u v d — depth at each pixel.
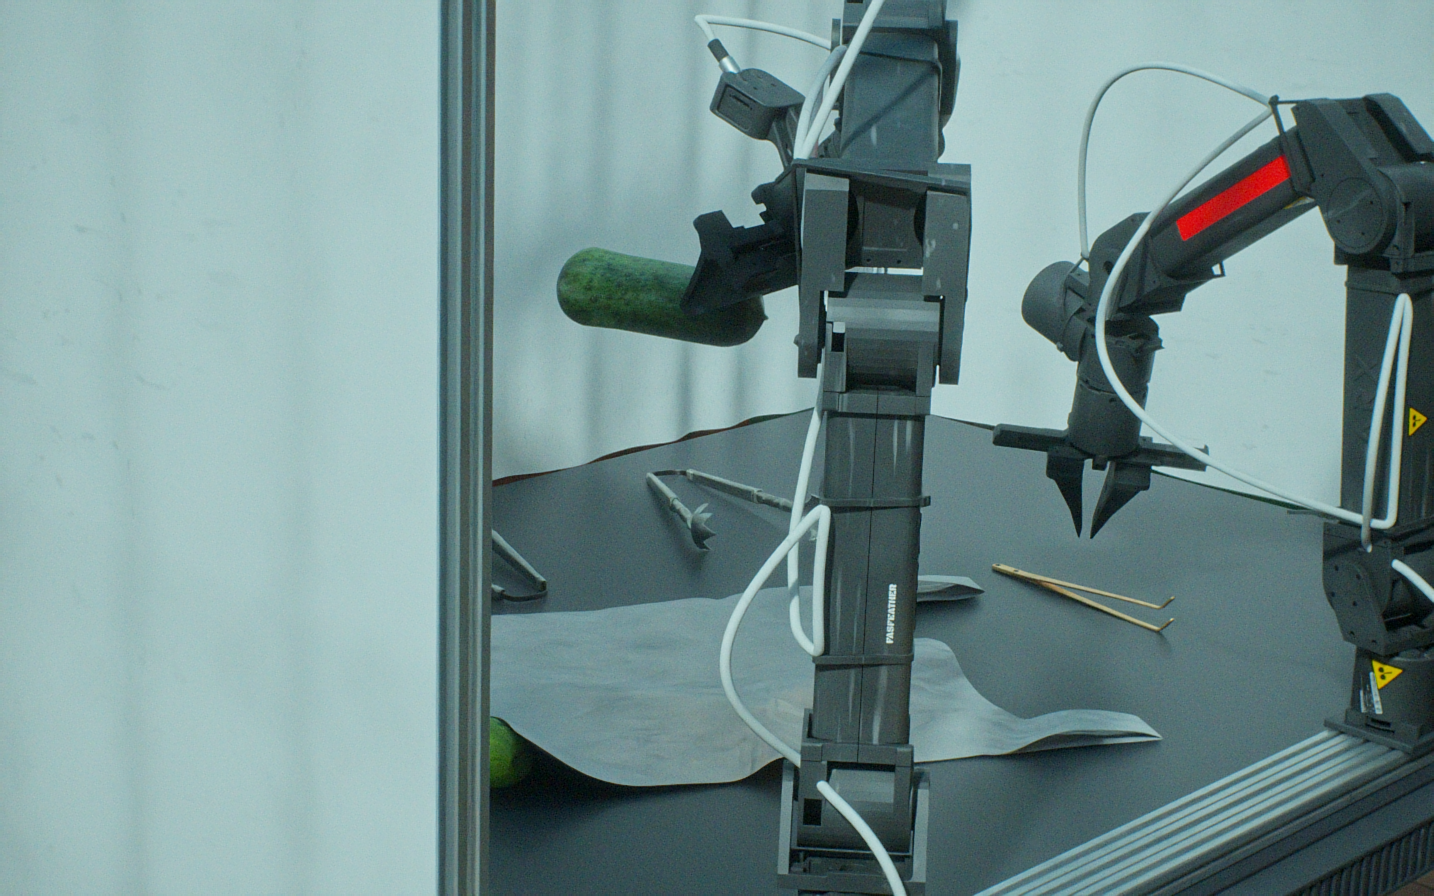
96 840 1.320
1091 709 1.896
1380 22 2.272
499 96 2.315
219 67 1.120
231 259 1.141
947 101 1.531
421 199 1.031
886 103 1.394
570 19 2.350
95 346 1.237
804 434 2.610
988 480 2.470
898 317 1.319
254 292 1.133
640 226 2.480
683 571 2.174
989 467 2.514
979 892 1.590
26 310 1.260
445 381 1.066
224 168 1.132
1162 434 1.740
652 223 2.488
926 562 2.220
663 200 2.489
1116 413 2.004
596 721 1.816
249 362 1.146
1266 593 2.169
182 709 1.227
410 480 1.067
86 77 1.199
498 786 1.696
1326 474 2.394
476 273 1.053
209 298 1.156
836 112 2.649
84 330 1.240
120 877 1.313
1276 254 2.390
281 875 1.203
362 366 1.071
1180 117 2.433
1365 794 1.752
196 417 1.178
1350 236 1.741
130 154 1.173
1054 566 2.221
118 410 1.230
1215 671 1.982
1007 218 2.606
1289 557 2.267
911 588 1.356
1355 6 2.289
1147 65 1.869
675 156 2.485
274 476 1.147
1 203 1.257
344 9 1.036
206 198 1.144
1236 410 2.447
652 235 2.492
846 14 1.490
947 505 2.386
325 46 1.049
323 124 1.059
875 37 1.475
